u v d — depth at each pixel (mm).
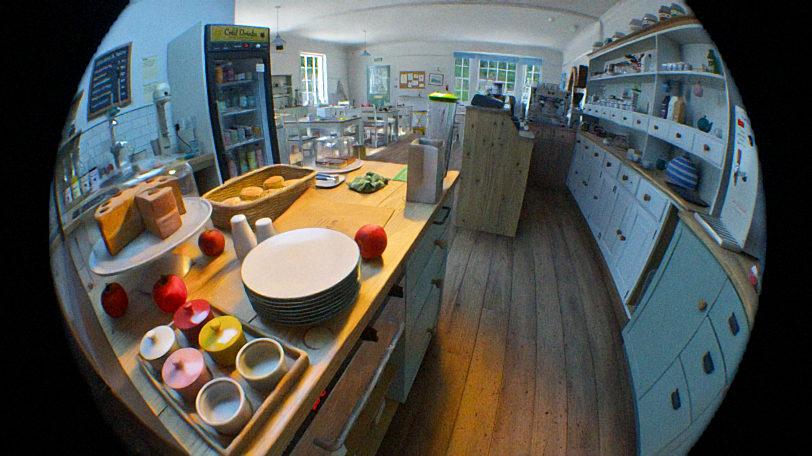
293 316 359
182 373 236
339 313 414
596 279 1860
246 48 1547
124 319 327
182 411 211
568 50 5502
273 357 317
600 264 1975
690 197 1035
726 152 678
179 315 316
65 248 217
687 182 1181
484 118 2058
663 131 1348
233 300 419
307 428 325
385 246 531
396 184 940
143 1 801
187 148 1679
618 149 2117
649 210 1304
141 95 1280
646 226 1355
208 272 481
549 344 1364
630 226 1567
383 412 948
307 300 349
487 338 1431
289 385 286
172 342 274
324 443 338
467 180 2349
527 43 6077
